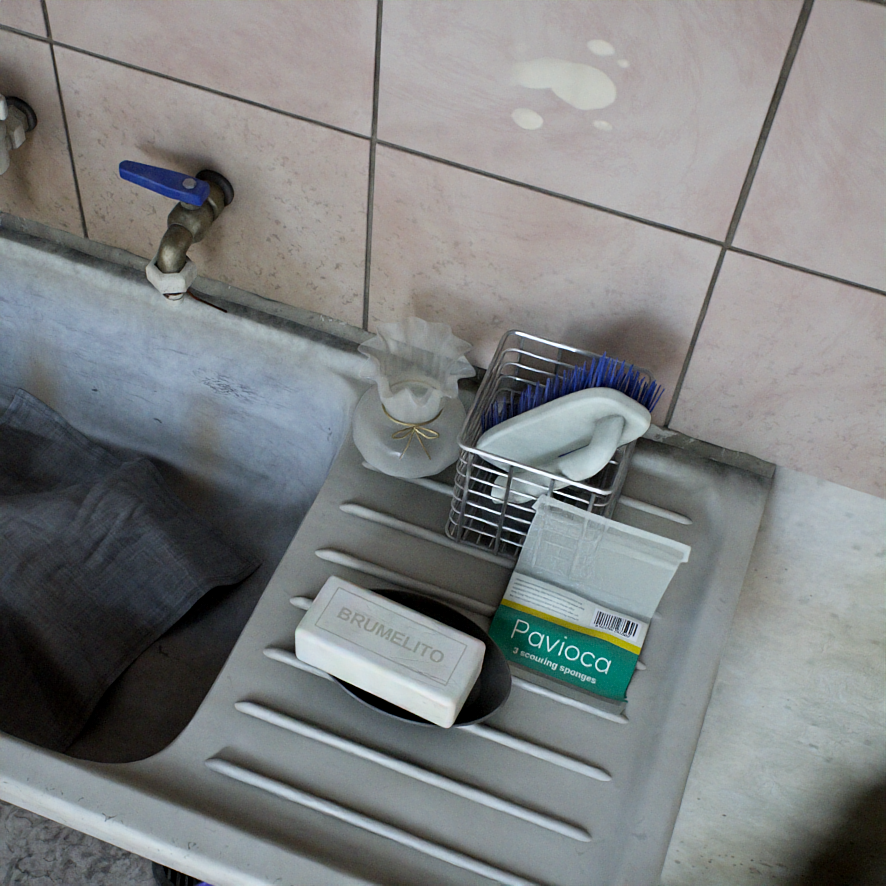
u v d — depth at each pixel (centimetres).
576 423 95.7
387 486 109.0
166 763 93.7
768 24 81.2
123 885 176.2
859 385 99.9
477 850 91.1
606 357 101.9
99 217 117.0
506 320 108.1
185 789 92.7
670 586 104.6
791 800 150.2
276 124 101.5
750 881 168.4
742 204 91.9
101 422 130.8
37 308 124.3
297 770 93.9
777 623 127.0
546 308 105.5
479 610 102.1
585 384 94.7
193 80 101.2
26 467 129.0
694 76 85.6
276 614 101.3
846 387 100.5
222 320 117.6
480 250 103.4
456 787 93.3
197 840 89.1
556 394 97.4
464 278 106.3
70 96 107.2
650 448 111.2
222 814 91.7
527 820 92.5
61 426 131.5
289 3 92.8
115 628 118.0
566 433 97.3
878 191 87.1
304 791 92.6
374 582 103.4
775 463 109.3
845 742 137.7
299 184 105.3
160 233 115.6
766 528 117.4
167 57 100.4
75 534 118.1
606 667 99.5
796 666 131.0
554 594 102.6
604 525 104.5
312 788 93.2
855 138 84.8
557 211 97.8
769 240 93.0
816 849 156.3
